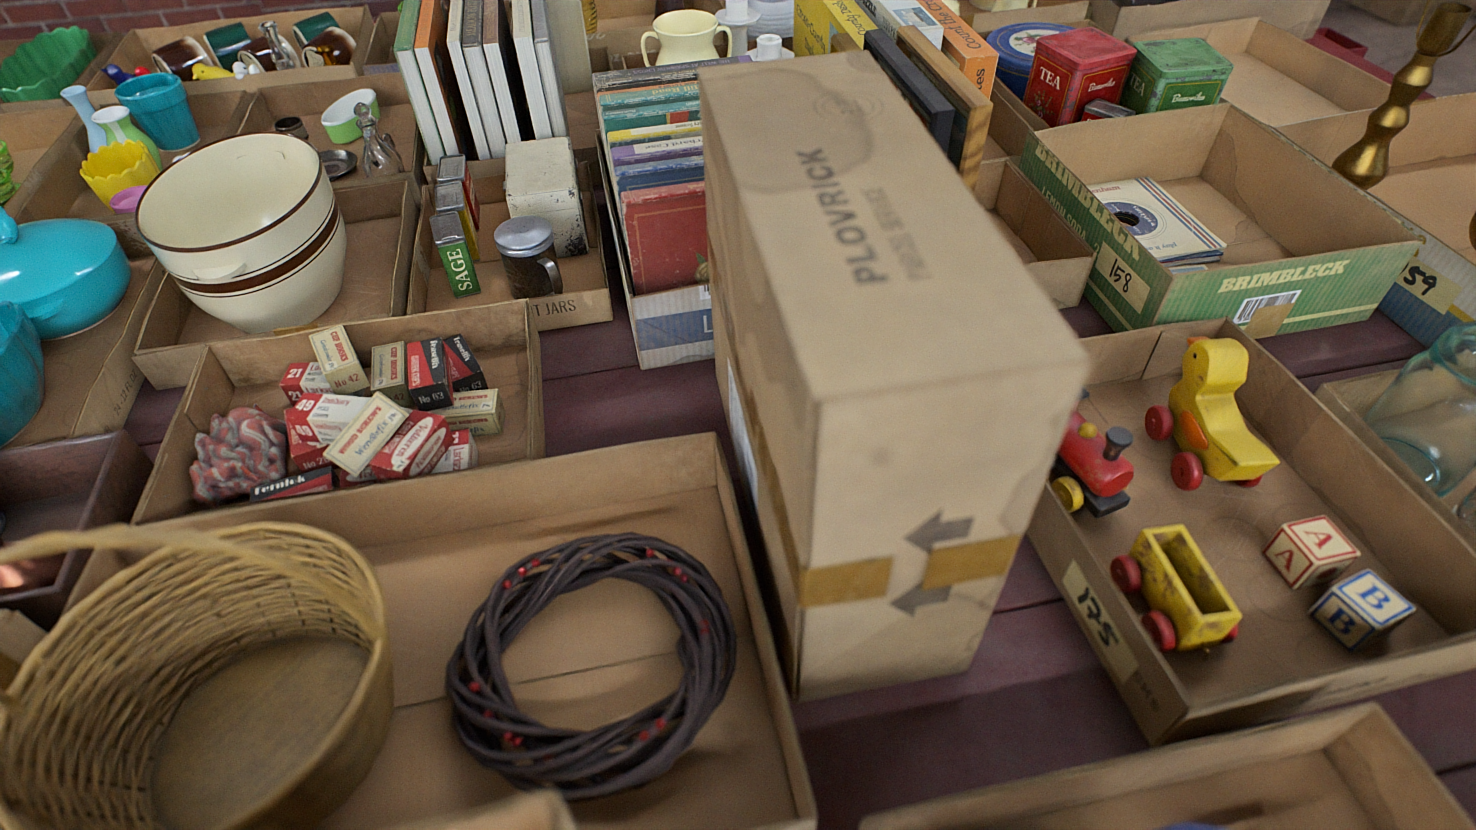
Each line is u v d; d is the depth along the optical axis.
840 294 0.454
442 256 0.976
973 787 0.605
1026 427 0.441
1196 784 0.595
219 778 0.612
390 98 1.413
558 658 0.678
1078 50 1.159
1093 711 0.643
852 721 0.642
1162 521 0.763
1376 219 0.923
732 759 0.616
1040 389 0.420
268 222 1.089
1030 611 0.706
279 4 2.988
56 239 0.966
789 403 0.465
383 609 0.582
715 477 0.795
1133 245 0.891
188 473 0.808
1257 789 0.591
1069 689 0.656
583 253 1.082
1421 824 0.537
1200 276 0.844
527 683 0.663
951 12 1.115
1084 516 0.769
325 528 0.735
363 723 0.559
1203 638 0.646
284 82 1.382
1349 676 0.588
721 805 0.593
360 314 1.015
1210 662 0.664
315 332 0.897
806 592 0.526
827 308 0.446
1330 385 0.788
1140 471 0.805
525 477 0.739
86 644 0.647
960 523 0.499
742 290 0.586
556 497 0.768
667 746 0.584
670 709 0.599
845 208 0.514
